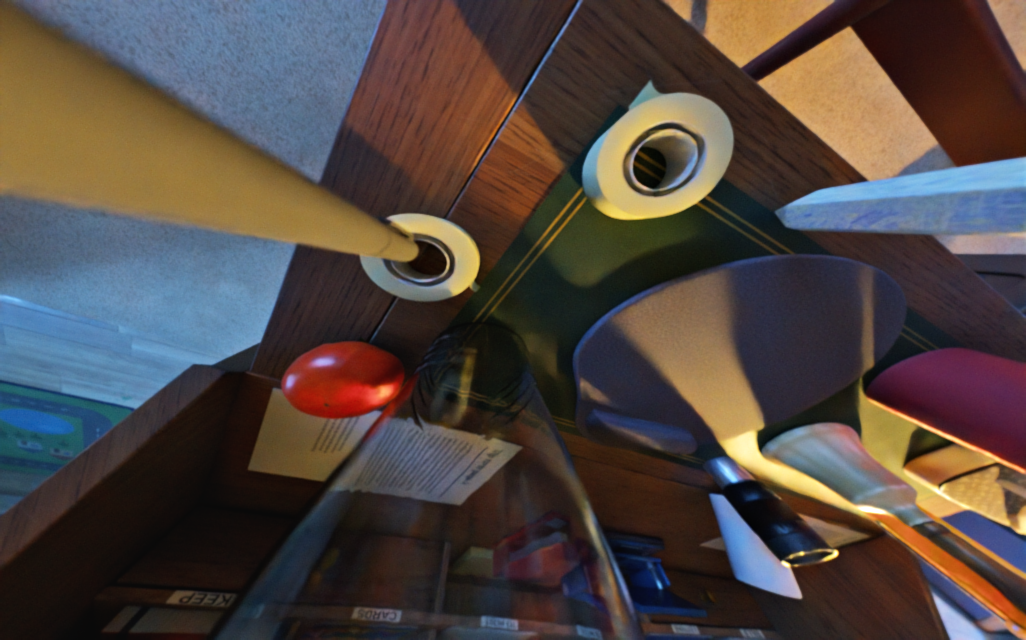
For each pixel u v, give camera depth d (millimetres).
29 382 1082
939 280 154
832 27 239
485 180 117
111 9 562
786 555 174
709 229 132
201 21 576
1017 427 140
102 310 926
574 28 94
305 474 230
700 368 174
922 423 177
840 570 374
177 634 195
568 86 102
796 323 158
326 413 123
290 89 640
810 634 364
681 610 256
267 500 252
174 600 197
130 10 564
